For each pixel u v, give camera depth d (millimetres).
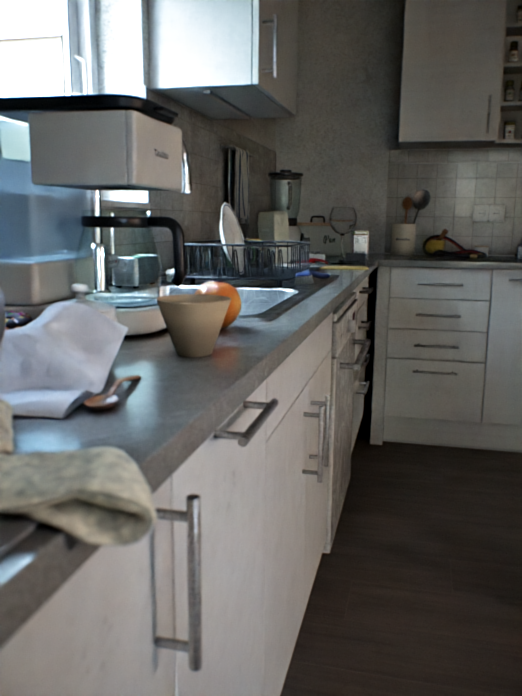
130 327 916
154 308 946
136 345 870
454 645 1662
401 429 3187
